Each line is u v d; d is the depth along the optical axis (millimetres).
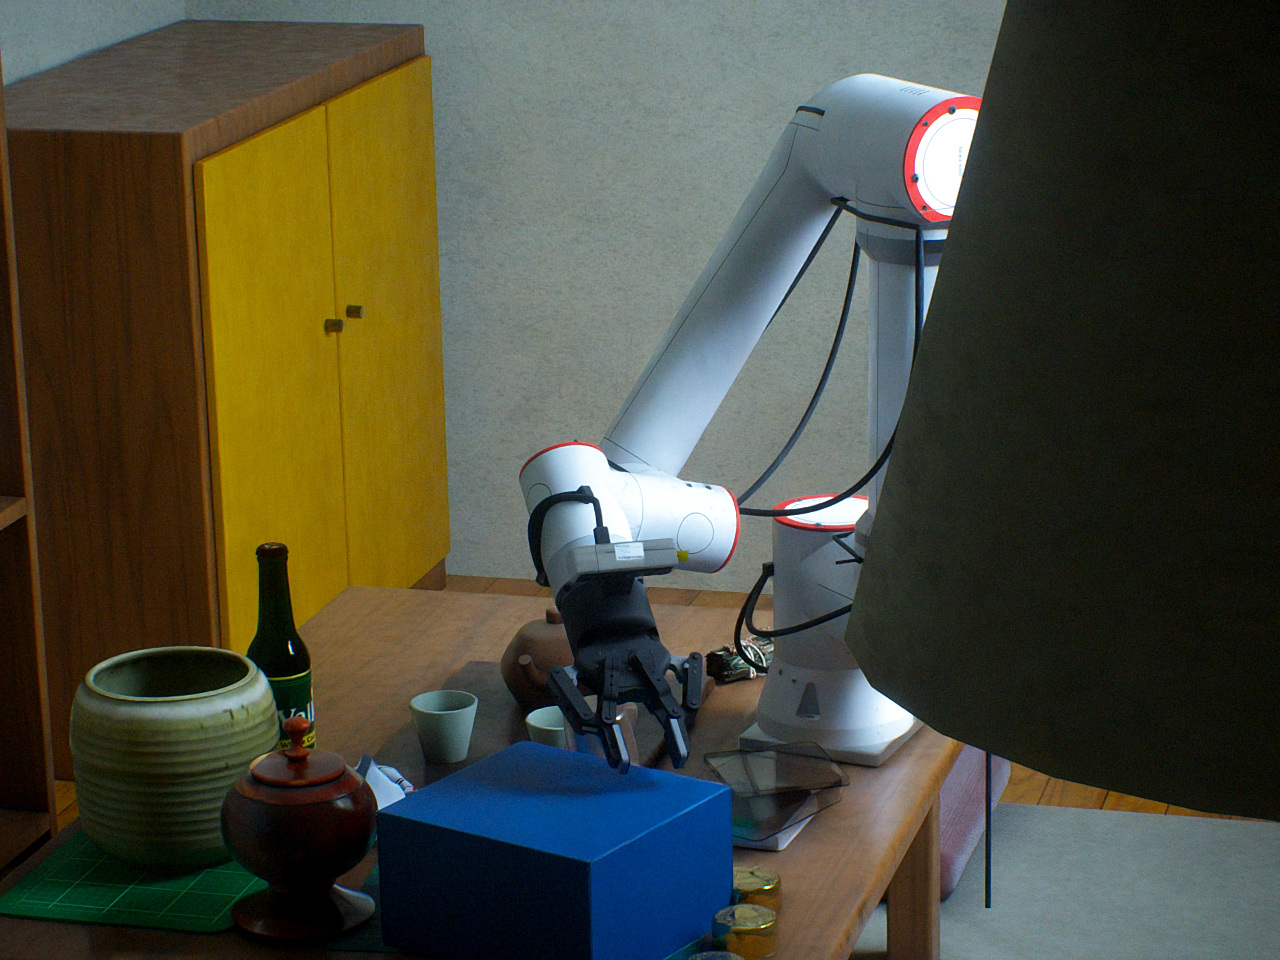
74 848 3168
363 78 4678
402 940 2932
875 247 3125
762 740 3373
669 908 2900
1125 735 925
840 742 3343
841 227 4887
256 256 4305
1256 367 904
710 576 5082
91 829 3100
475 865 2864
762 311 3220
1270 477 903
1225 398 909
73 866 3127
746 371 4981
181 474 4228
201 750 3045
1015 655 952
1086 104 942
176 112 4241
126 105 4297
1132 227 926
